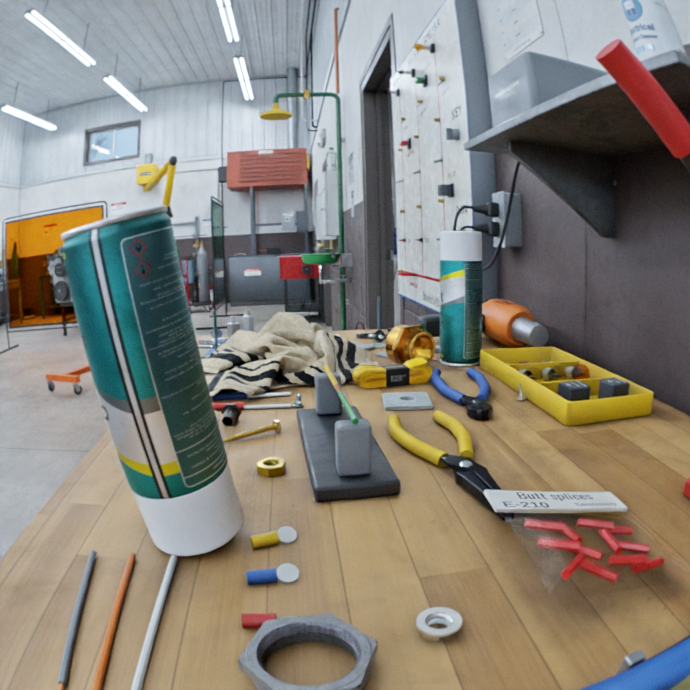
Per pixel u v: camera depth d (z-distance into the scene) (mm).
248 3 5811
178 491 261
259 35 7143
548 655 182
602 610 204
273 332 713
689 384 493
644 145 501
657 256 545
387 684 179
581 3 558
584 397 493
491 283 1116
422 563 272
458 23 985
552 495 315
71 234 223
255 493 364
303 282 9620
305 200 9322
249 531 311
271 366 623
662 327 548
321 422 477
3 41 4681
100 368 242
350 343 767
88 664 175
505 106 571
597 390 553
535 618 211
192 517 267
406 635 212
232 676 184
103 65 7266
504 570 256
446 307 720
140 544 288
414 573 263
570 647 184
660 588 207
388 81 2670
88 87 8258
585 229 728
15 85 6779
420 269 1586
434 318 878
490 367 674
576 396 492
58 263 3798
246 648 187
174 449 256
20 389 4055
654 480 333
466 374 682
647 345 585
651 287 566
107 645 188
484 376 626
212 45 7356
